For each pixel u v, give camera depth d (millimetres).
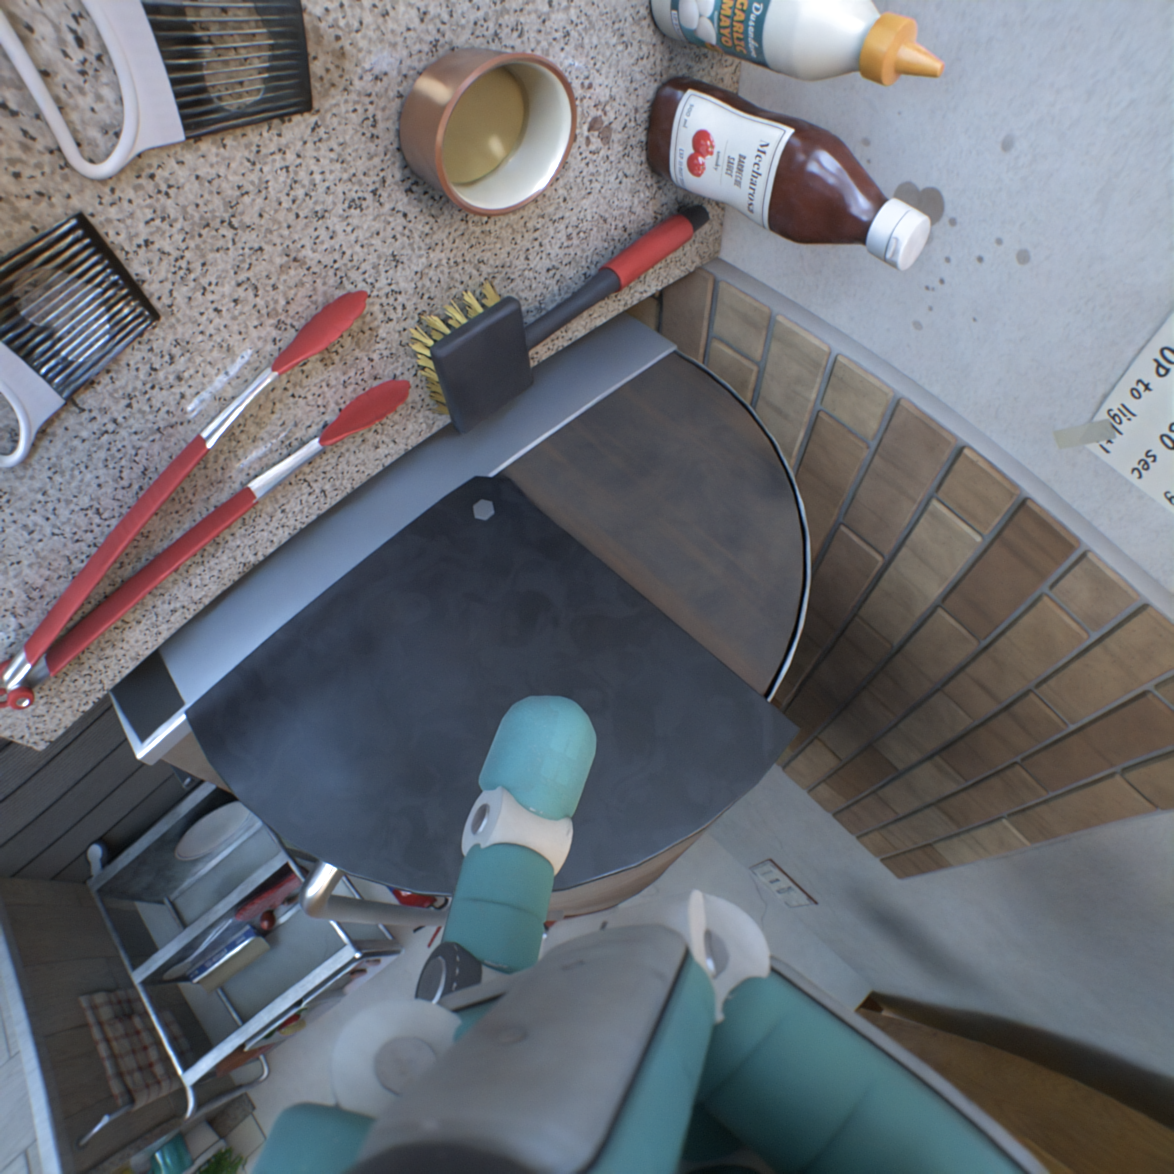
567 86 290
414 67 270
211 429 325
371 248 337
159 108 206
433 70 268
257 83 227
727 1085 57
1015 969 985
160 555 354
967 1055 1142
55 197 204
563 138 320
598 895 562
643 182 446
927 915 1161
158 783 1853
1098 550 423
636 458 516
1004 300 390
